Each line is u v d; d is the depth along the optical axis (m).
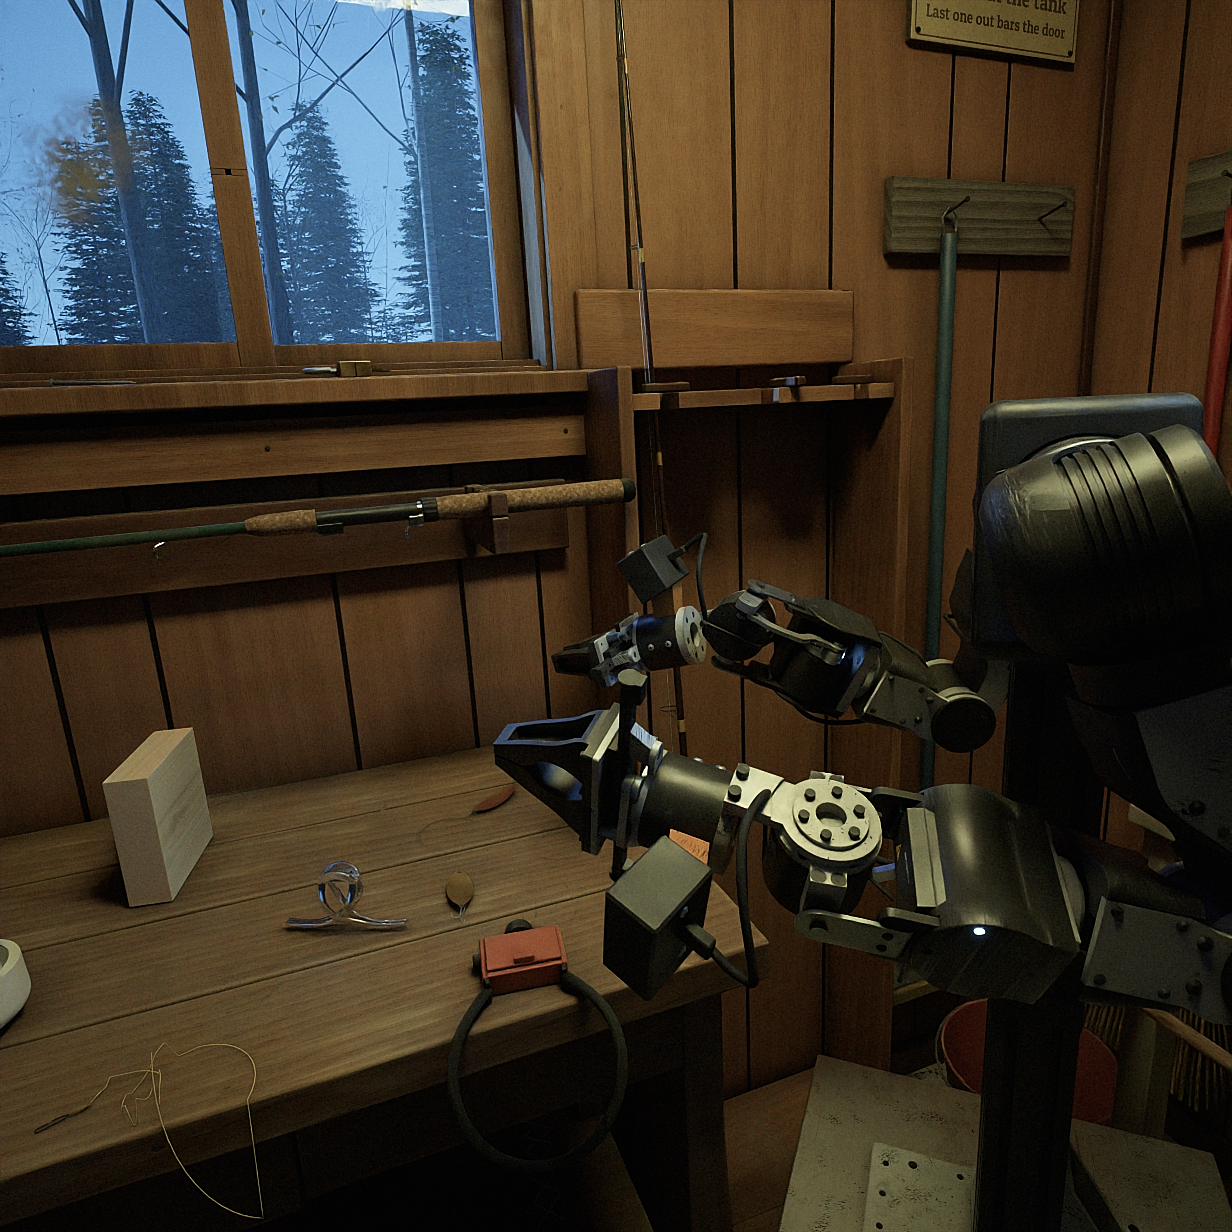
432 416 0.960
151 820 0.741
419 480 0.995
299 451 0.916
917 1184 0.806
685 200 1.041
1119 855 0.427
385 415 0.941
